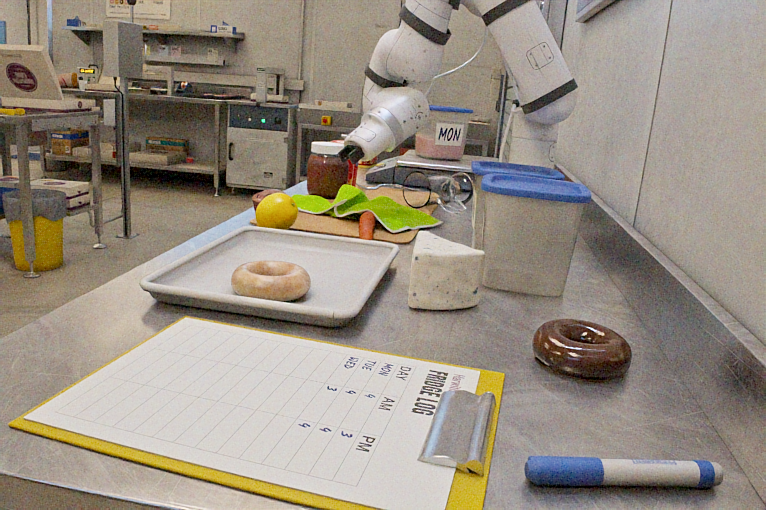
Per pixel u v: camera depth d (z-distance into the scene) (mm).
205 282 718
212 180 6604
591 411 497
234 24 6139
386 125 1015
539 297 775
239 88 6310
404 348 591
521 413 486
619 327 692
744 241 510
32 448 386
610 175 1046
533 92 933
